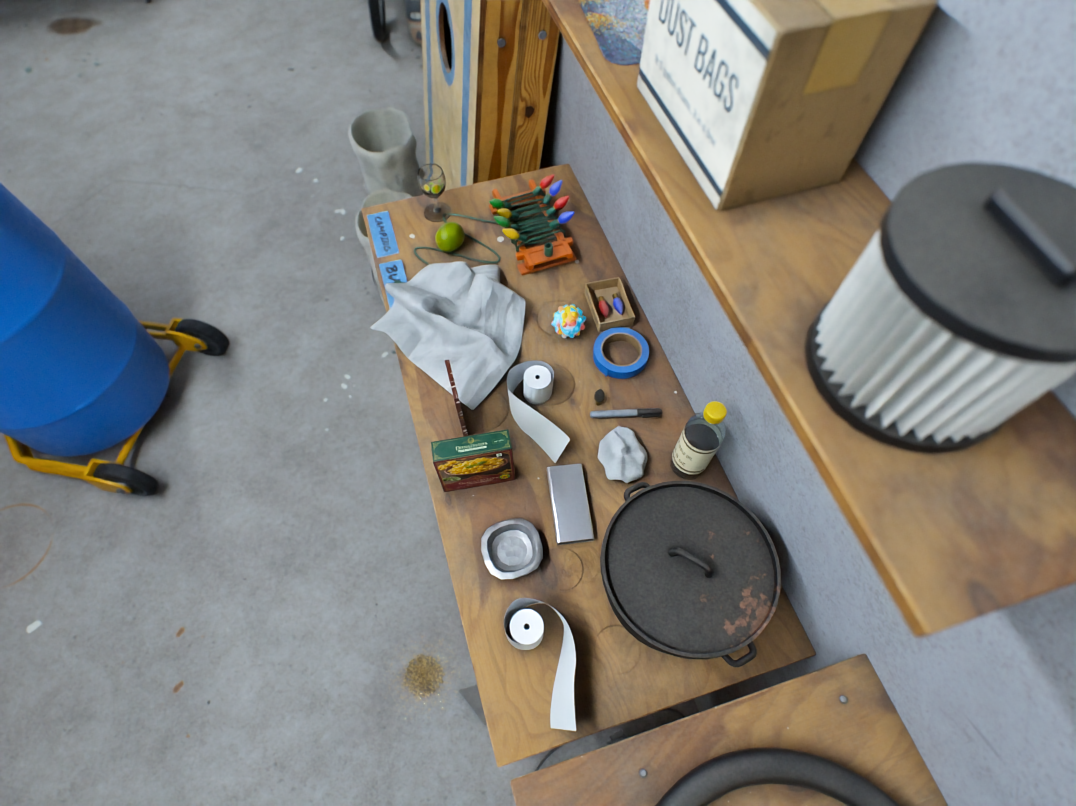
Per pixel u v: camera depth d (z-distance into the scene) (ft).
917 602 1.255
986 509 1.351
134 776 5.249
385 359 7.317
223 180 8.852
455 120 5.120
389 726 5.422
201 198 8.675
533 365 3.720
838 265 1.697
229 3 11.139
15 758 5.320
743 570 2.868
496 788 5.190
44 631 5.831
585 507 3.369
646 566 2.876
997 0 1.385
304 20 10.852
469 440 3.155
